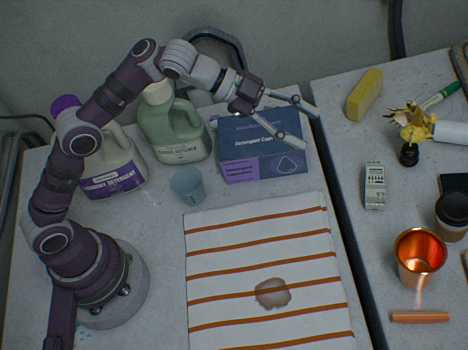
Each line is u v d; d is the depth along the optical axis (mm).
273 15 1240
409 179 1054
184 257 1060
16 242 1164
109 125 1041
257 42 1299
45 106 1379
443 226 906
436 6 1283
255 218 1072
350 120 1160
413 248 934
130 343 986
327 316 936
